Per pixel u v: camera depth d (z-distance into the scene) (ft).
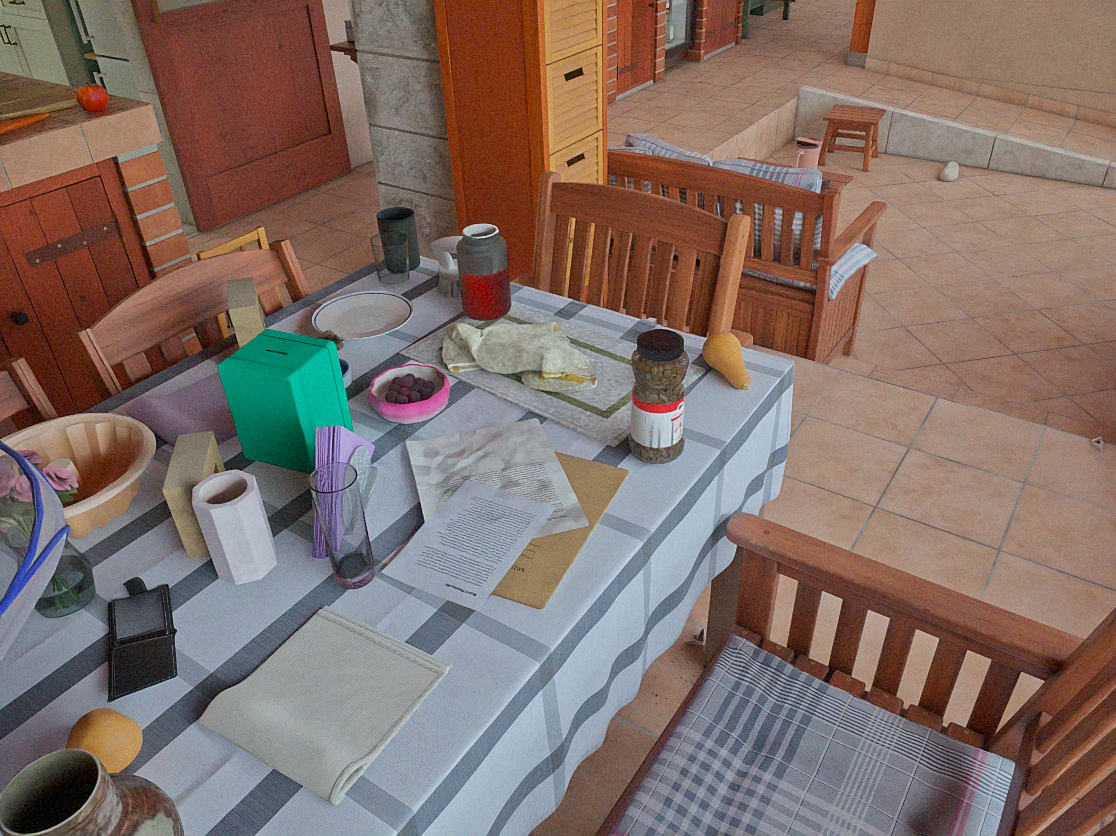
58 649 3.406
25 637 3.460
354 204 14.347
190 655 3.361
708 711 4.299
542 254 6.870
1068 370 11.286
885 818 3.795
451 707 3.123
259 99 13.652
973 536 7.453
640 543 3.798
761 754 4.106
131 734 2.901
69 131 6.656
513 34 8.428
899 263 14.052
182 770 2.952
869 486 8.039
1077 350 11.686
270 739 2.967
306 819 2.790
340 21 14.649
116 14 12.187
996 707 4.211
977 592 6.925
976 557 7.245
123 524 4.006
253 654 3.357
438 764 2.935
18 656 3.381
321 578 3.683
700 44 21.431
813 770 4.011
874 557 7.280
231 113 13.317
